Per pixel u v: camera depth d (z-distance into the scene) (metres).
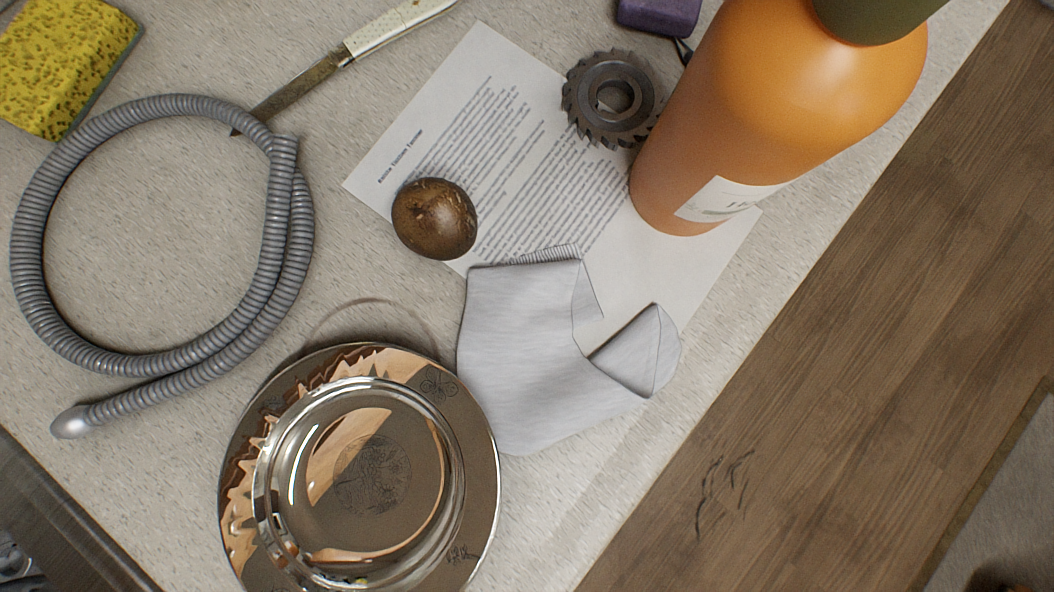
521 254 0.315
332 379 0.279
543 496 0.291
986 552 1.123
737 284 0.311
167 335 0.308
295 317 0.309
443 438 0.292
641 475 0.290
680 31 0.324
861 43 0.137
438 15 0.341
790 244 0.314
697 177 0.220
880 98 0.149
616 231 0.317
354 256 0.316
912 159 1.282
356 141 0.329
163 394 0.287
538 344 0.297
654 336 0.297
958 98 1.310
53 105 0.312
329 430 0.296
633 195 0.310
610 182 0.322
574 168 0.324
